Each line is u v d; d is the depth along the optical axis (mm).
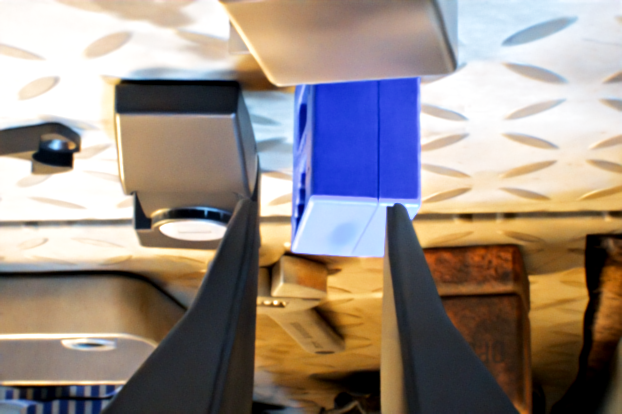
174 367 176
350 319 719
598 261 590
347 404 854
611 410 798
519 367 556
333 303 683
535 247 574
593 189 495
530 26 359
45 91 411
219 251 198
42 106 423
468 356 179
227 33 368
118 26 364
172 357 178
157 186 426
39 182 499
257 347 799
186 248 483
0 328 620
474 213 540
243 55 381
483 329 563
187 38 371
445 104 416
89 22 362
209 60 385
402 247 200
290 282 583
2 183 501
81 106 423
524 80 396
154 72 394
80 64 390
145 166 416
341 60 307
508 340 560
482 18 355
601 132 437
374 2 278
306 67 312
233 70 392
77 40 373
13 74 398
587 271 612
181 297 676
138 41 374
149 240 473
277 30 292
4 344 751
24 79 401
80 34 369
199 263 610
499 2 346
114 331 609
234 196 436
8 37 372
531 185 492
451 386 174
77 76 399
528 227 545
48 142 445
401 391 180
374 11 282
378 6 280
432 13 283
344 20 287
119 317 612
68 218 544
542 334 751
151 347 735
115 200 519
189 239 471
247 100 416
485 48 374
